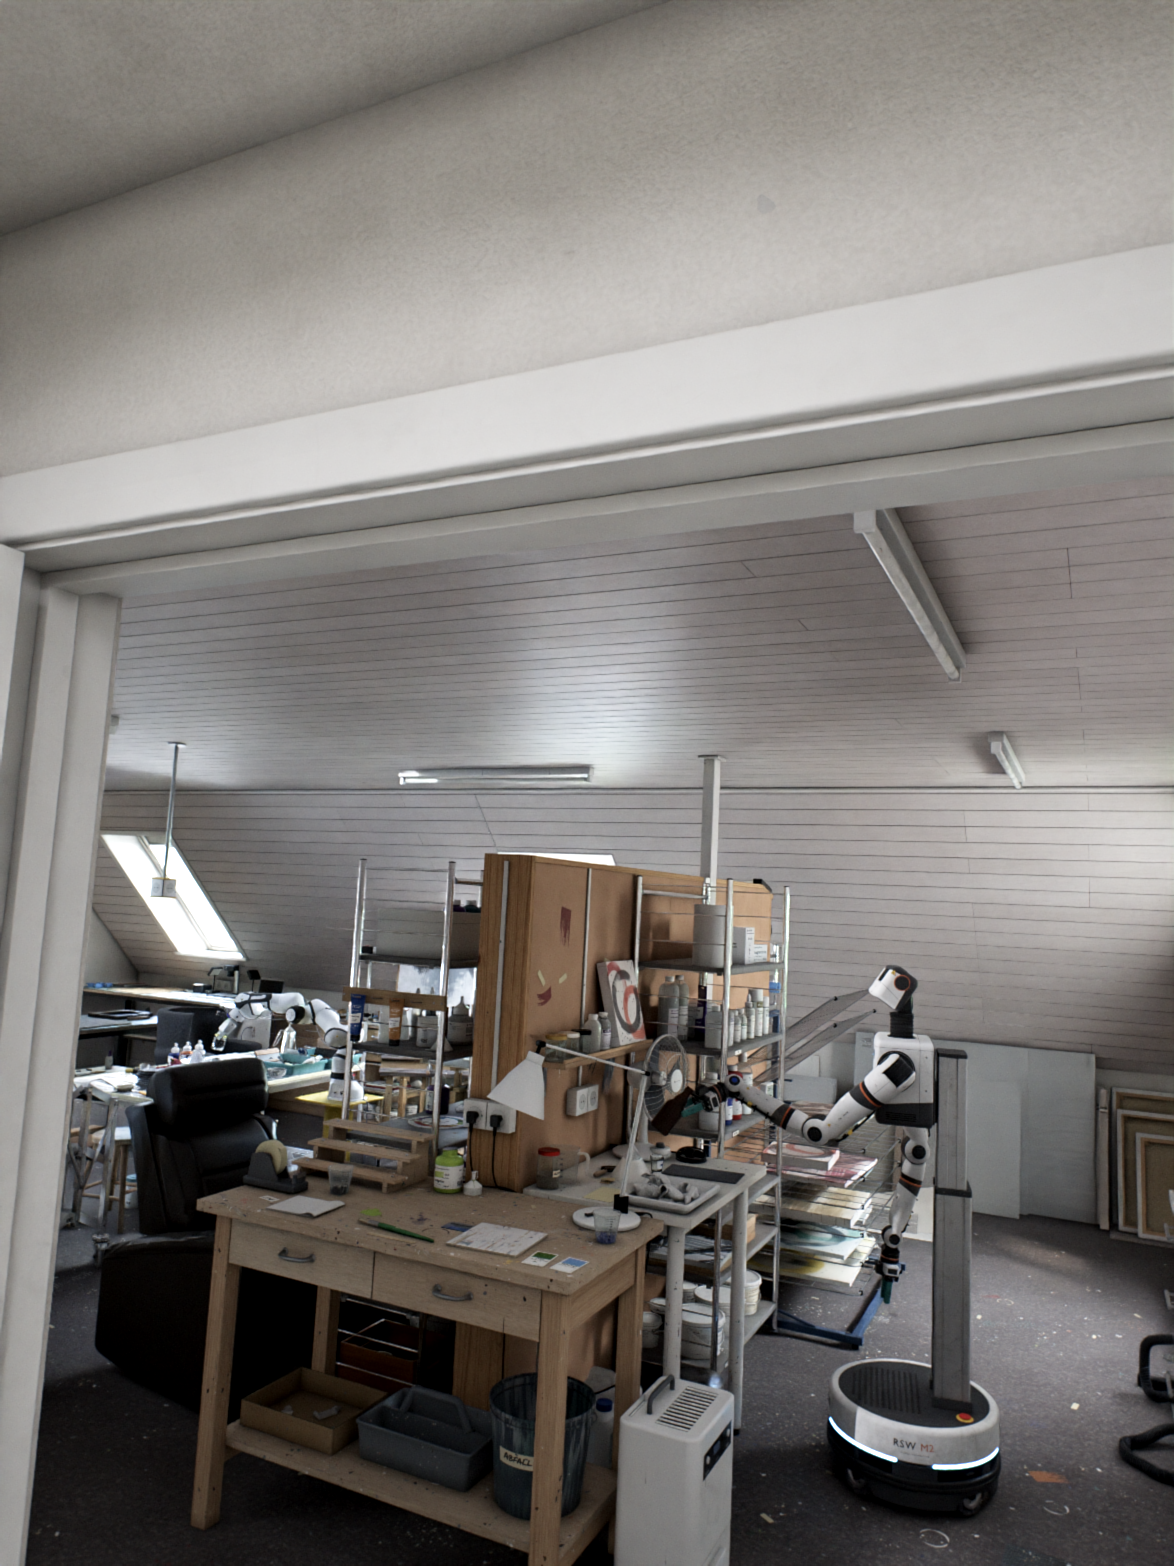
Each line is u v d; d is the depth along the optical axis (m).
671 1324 3.081
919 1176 3.666
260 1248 2.949
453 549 0.720
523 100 0.652
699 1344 3.788
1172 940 5.822
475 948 3.759
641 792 6.527
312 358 0.702
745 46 0.588
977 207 0.520
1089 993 6.259
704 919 4.034
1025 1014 6.541
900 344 0.514
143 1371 3.719
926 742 4.325
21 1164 0.845
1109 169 0.495
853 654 2.931
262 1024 8.210
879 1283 5.148
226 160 0.763
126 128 0.739
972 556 2.100
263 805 7.947
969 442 0.548
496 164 0.655
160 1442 3.363
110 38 0.661
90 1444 3.331
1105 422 0.519
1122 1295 5.145
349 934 8.600
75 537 0.784
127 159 0.771
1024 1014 6.544
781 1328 4.531
